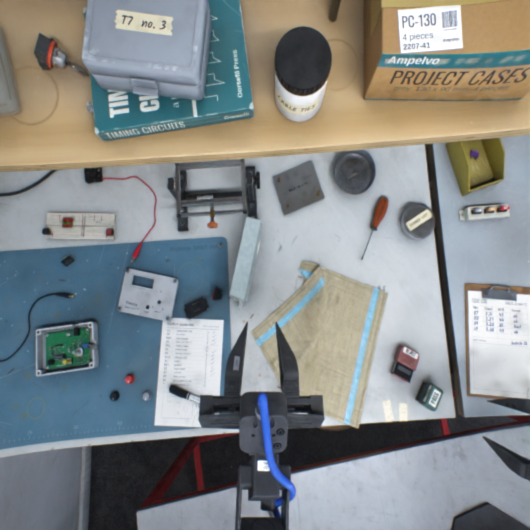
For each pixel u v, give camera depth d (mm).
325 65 445
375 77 468
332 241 917
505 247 914
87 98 515
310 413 449
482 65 445
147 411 865
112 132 489
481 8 436
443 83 474
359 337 886
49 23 528
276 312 891
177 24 447
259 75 519
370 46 485
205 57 474
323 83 451
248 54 523
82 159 504
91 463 1687
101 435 858
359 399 867
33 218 926
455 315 894
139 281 903
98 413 865
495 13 435
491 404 868
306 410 466
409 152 946
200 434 860
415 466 907
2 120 510
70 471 1547
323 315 880
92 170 931
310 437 1699
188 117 486
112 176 939
